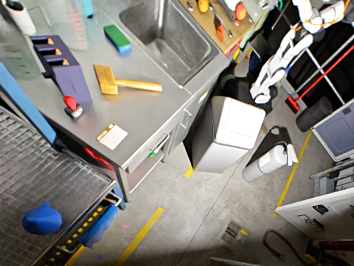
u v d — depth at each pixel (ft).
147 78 2.819
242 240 6.606
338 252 8.134
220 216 6.291
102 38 2.573
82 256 4.250
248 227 6.830
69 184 2.587
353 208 5.427
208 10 3.783
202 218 5.937
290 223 8.036
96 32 2.545
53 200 2.474
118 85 2.585
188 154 6.036
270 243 7.262
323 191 8.548
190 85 3.200
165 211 5.372
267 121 8.304
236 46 4.725
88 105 2.358
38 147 2.386
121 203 4.119
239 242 6.527
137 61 2.780
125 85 2.577
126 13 2.856
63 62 1.887
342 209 5.688
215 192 6.337
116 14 2.720
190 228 5.680
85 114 2.326
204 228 5.919
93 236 2.721
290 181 8.474
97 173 2.777
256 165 6.213
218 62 3.617
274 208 7.676
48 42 1.827
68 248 3.847
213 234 6.050
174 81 3.043
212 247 5.959
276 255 7.326
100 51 2.533
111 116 2.477
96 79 2.453
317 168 9.781
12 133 2.370
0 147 2.210
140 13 3.082
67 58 1.872
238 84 6.969
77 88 2.130
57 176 2.534
